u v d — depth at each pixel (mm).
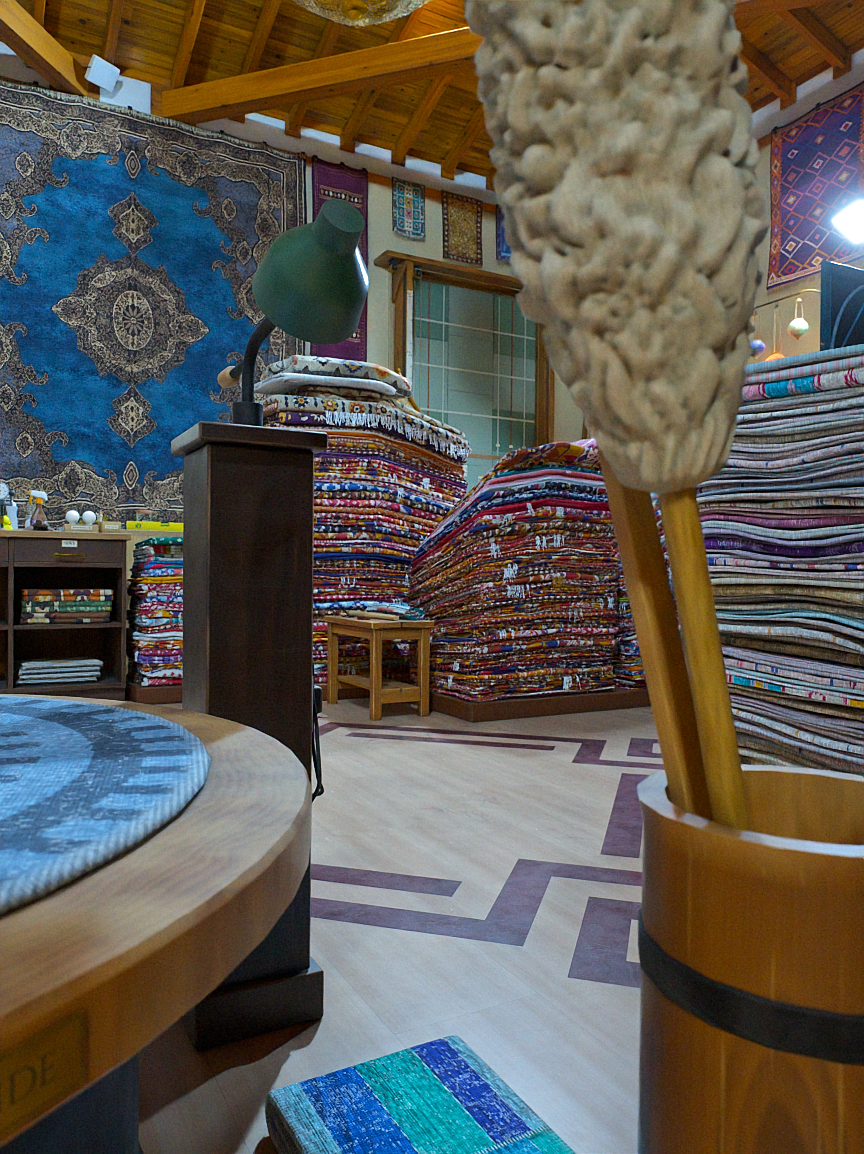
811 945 396
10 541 3641
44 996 332
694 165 356
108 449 6157
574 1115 964
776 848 398
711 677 426
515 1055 1083
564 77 358
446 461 4383
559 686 3713
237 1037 1106
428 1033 1132
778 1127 402
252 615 1123
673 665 493
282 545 1141
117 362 6170
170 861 484
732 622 2137
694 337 372
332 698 3937
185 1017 1131
